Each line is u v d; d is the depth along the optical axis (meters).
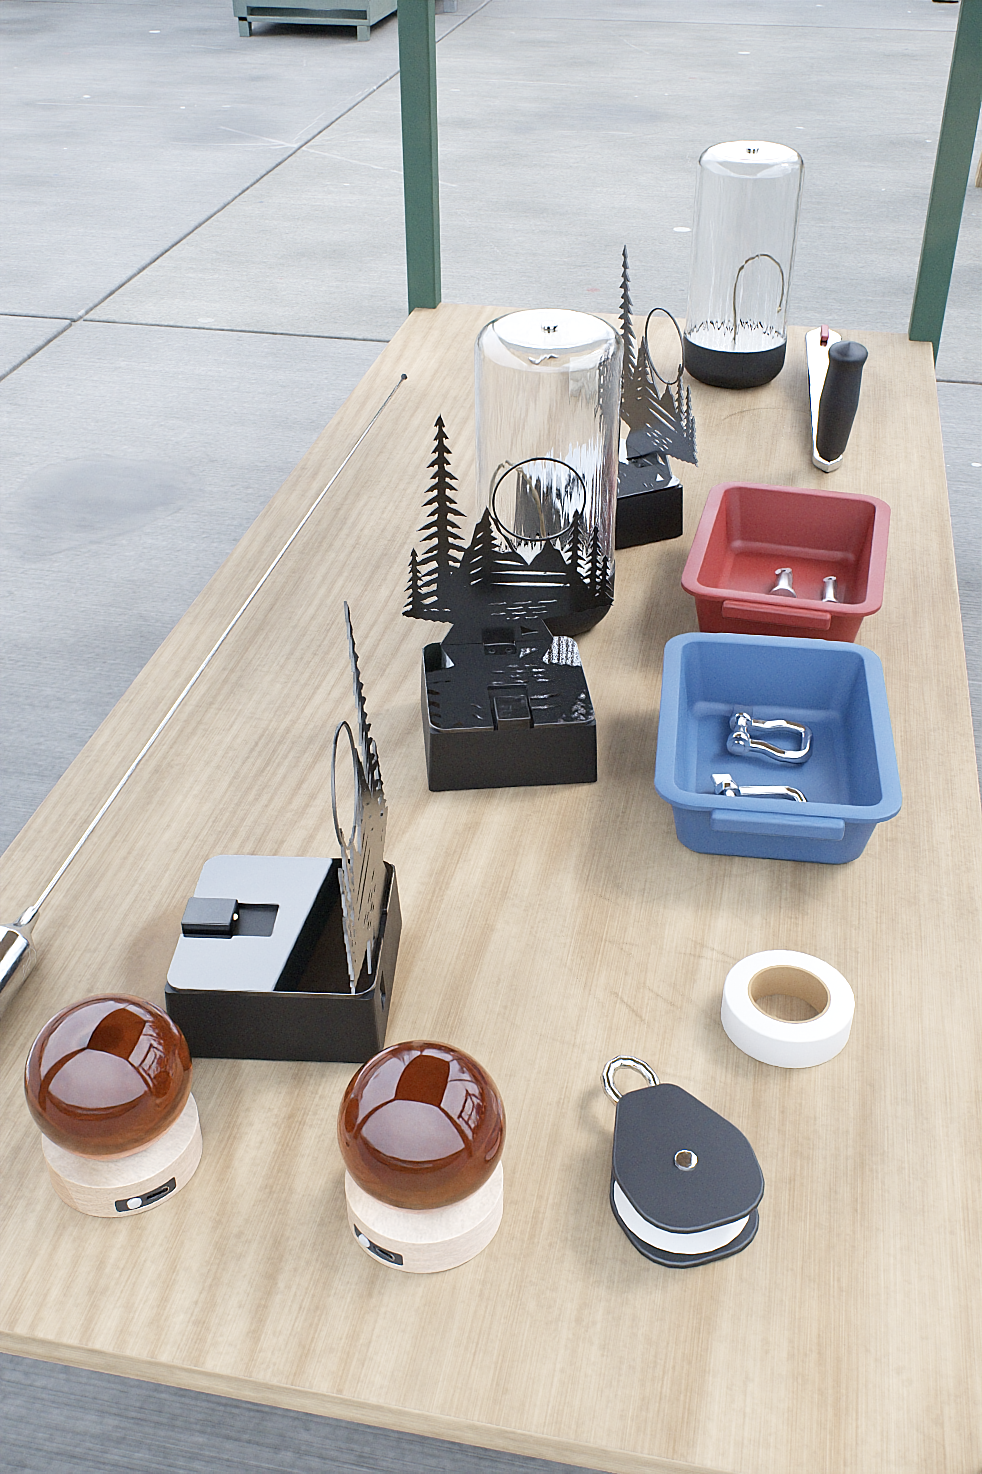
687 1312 0.607
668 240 2.587
